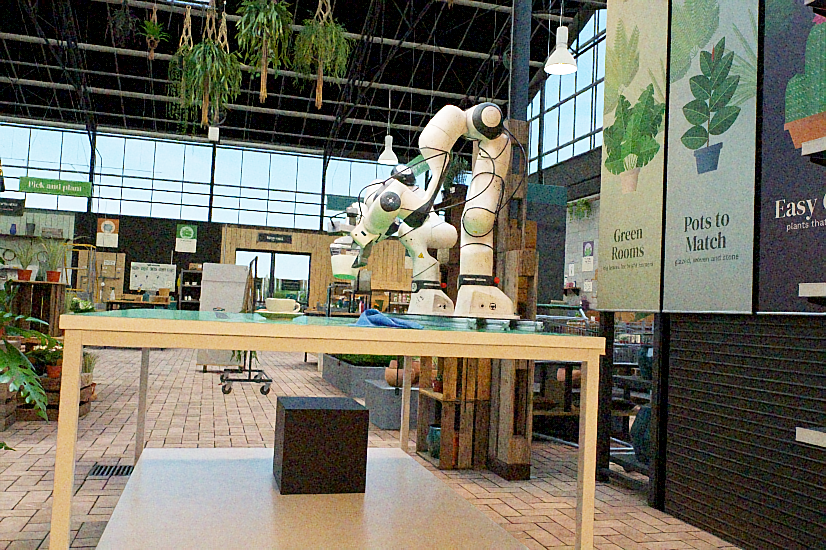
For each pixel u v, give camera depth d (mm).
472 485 3853
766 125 2940
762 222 2930
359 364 7641
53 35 15082
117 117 17847
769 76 2940
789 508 2742
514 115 6988
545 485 3935
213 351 9408
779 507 2790
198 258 18645
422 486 2825
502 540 2189
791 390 2769
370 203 3040
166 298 13609
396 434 5354
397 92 17463
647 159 3744
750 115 3033
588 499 1848
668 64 3680
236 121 18250
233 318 2009
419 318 2625
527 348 1819
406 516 2398
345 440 2666
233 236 18908
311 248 19453
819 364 2649
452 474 4102
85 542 2657
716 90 3252
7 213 17441
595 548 2879
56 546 1515
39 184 14038
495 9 14835
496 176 2404
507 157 2426
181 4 14416
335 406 2741
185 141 18713
